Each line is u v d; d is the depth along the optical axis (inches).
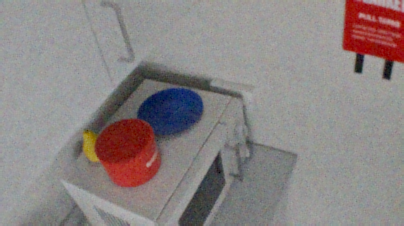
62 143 24.23
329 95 38.86
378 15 27.87
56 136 23.56
